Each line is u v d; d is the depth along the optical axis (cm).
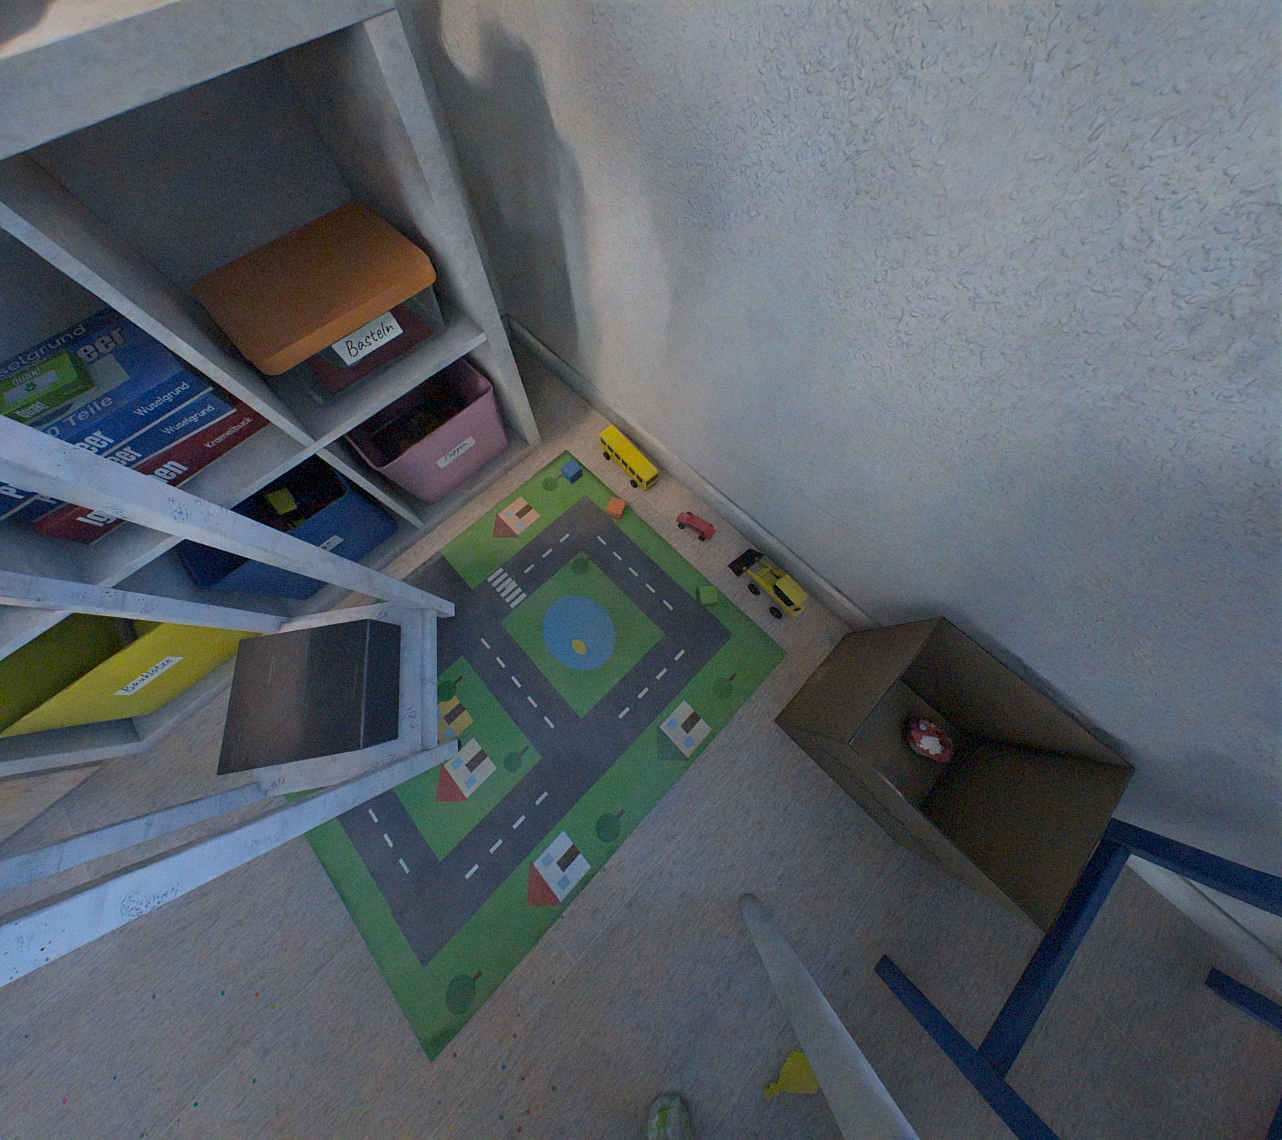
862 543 66.5
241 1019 64.7
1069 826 52.8
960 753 75.5
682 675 82.3
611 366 88.2
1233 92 21.0
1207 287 25.5
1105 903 68.3
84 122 28.8
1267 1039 62.0
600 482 98.9
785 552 84.9
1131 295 28.0
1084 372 32.5
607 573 90.4
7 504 44.5
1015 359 35.2
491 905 69.1
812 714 68.0
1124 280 27.8
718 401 69.2
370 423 98.4
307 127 60.9
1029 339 33.6
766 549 89.6
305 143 61.9
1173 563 36.7
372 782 50.0
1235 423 28.5
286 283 54.0
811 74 32.5
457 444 83.7
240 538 37.1
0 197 29.3
